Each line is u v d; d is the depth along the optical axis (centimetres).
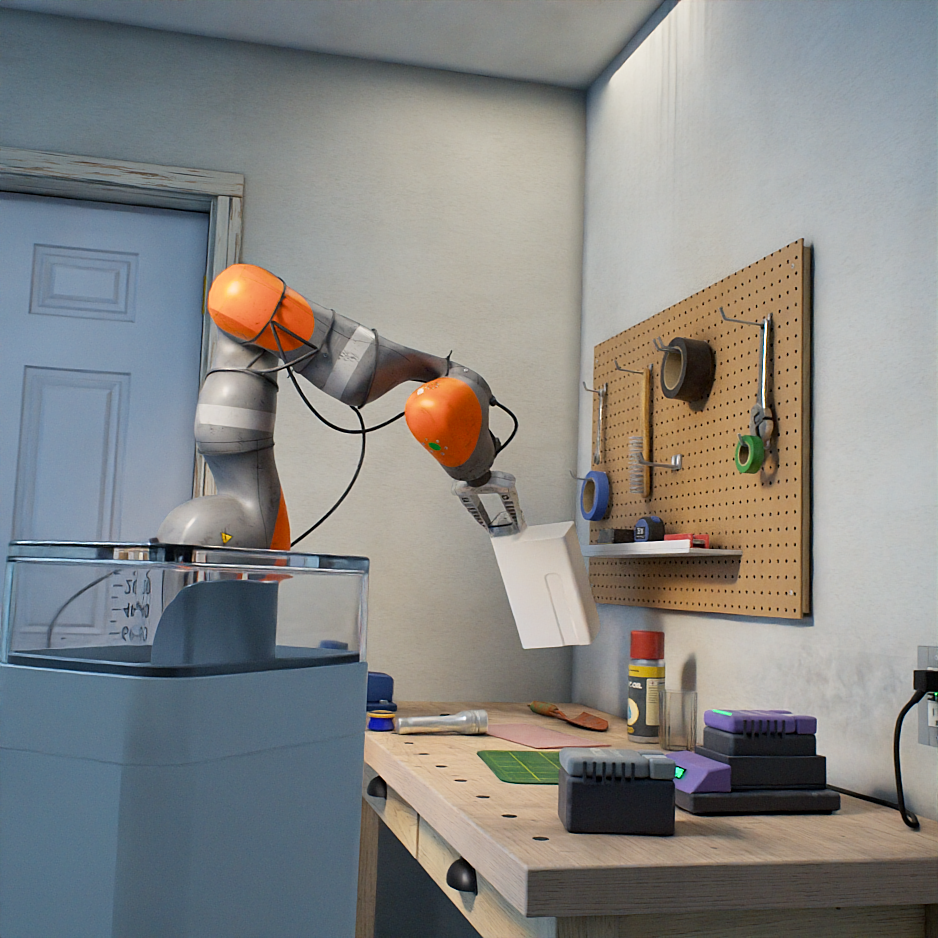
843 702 167.1
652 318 237.8
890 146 164.2
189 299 276.0
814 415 179.4
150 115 267.0
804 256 182.8
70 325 268.8
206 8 258.5
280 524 199.8
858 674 163.9
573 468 283.6
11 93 259.9
